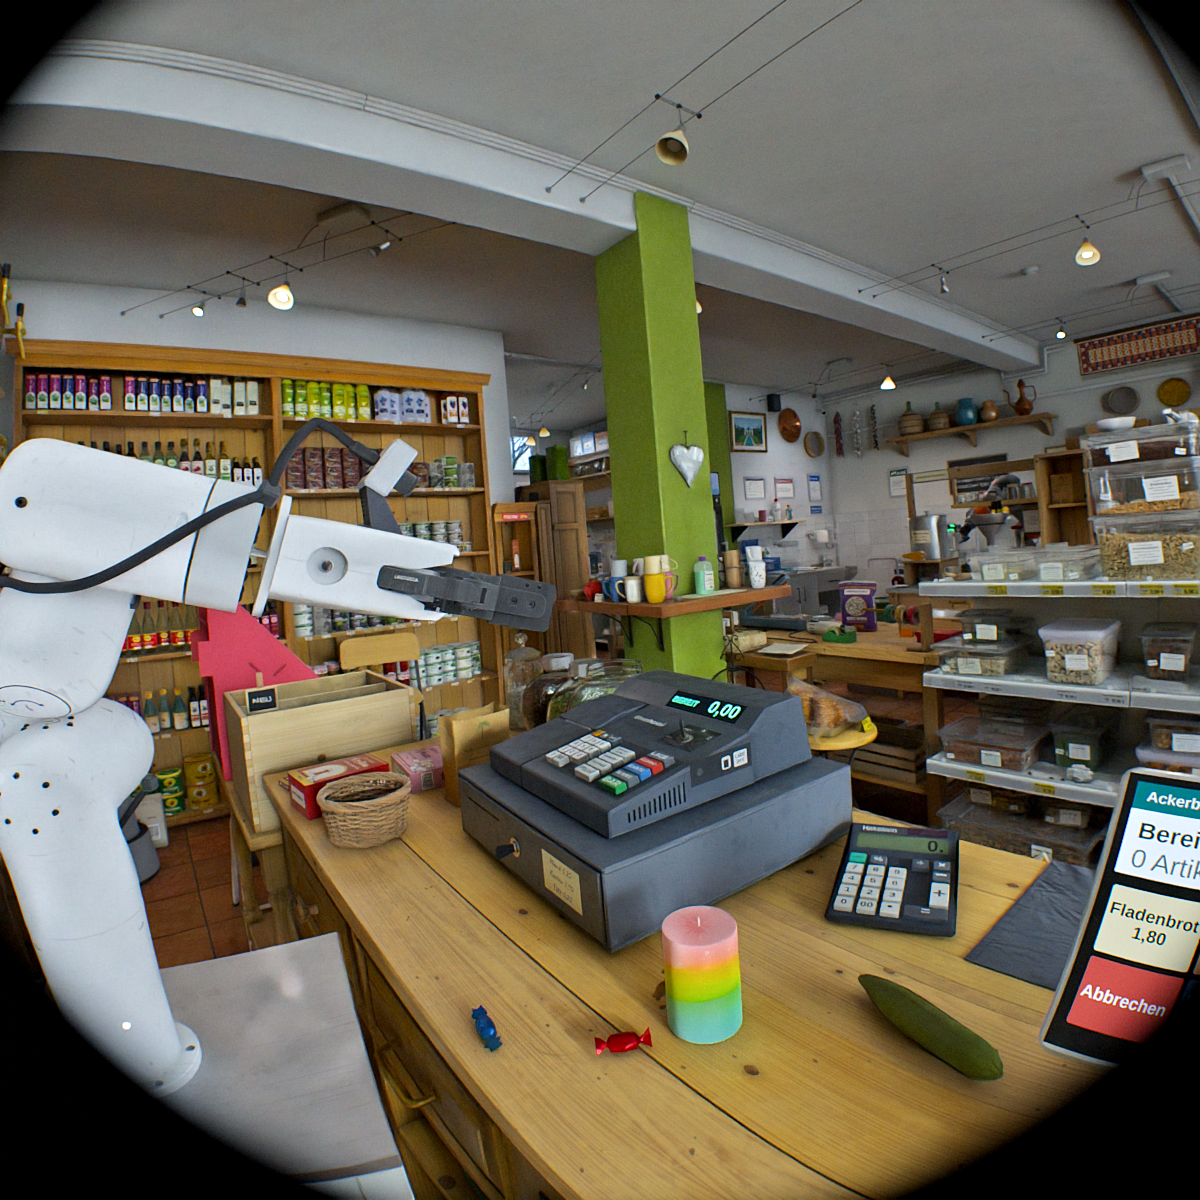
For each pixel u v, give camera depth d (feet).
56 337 10.244
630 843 2.313
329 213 9.376
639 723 3.123
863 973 1.929
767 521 22.733
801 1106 1.421
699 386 9.968
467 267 11.963
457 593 1.140
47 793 1.276
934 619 9.442
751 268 11.184
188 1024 1.632
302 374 11.985
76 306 10.450
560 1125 1.421
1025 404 19.618
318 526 1.138
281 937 4.349
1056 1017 1.166
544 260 11.938
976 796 7.446
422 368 13.303
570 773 2.726
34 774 1.269
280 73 6.322
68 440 10.298
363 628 12.465
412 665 13.068
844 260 12.665
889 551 24.406
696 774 2.573
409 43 6.200
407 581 1.160
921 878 2.365
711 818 2.473
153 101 5.670
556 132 8.054
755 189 9.836
